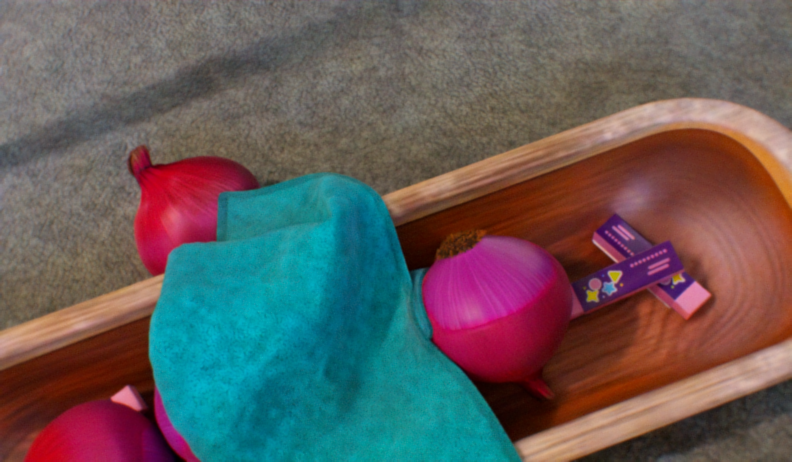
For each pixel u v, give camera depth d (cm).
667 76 43.7
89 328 33.8
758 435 34.3
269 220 34.9
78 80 49.1
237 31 49.3
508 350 29.8
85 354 35.4
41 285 42.4
